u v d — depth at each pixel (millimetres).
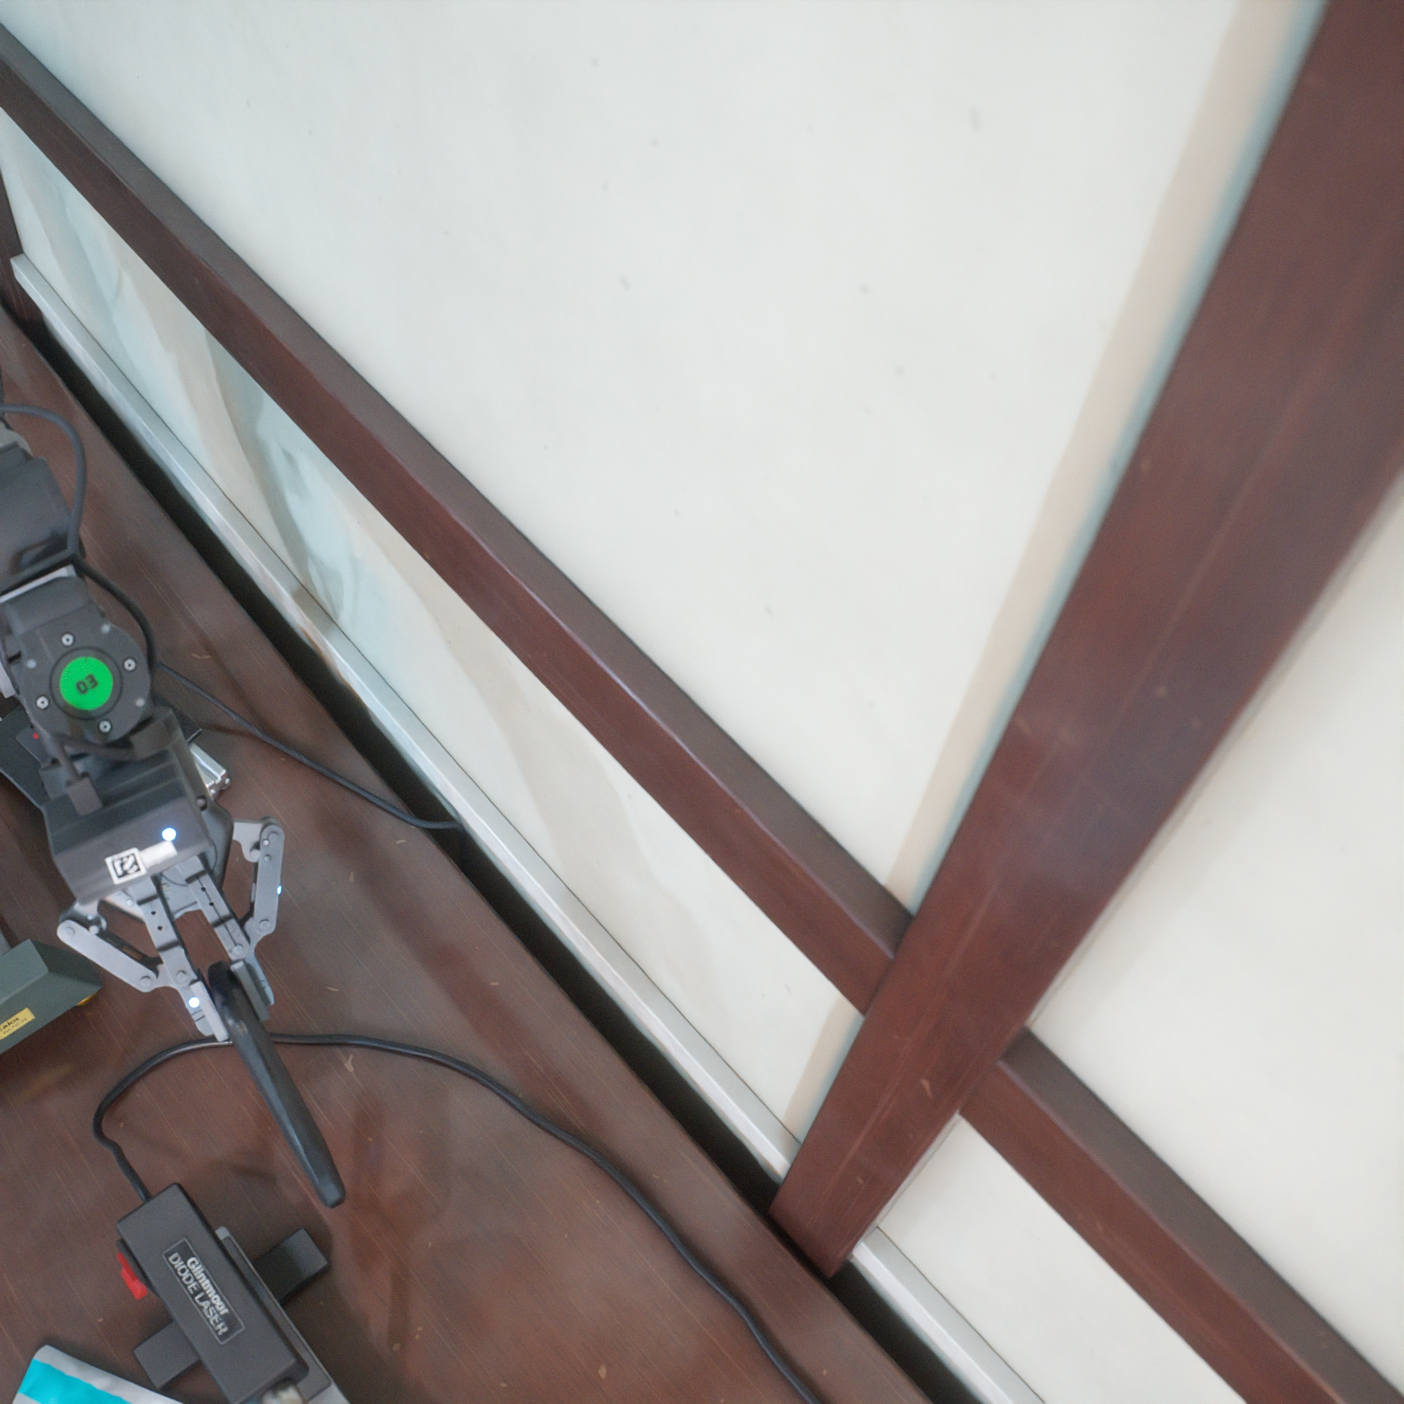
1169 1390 614
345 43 567
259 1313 650
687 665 617
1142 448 323
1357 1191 435
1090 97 309
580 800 809
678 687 633
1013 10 312
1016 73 322
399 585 865
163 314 979
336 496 874
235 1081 866
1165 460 320
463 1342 786
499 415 635
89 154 862
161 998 894
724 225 439
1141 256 323
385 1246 815
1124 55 296
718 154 423
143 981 677
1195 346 296
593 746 751
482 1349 785
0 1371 739
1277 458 294
